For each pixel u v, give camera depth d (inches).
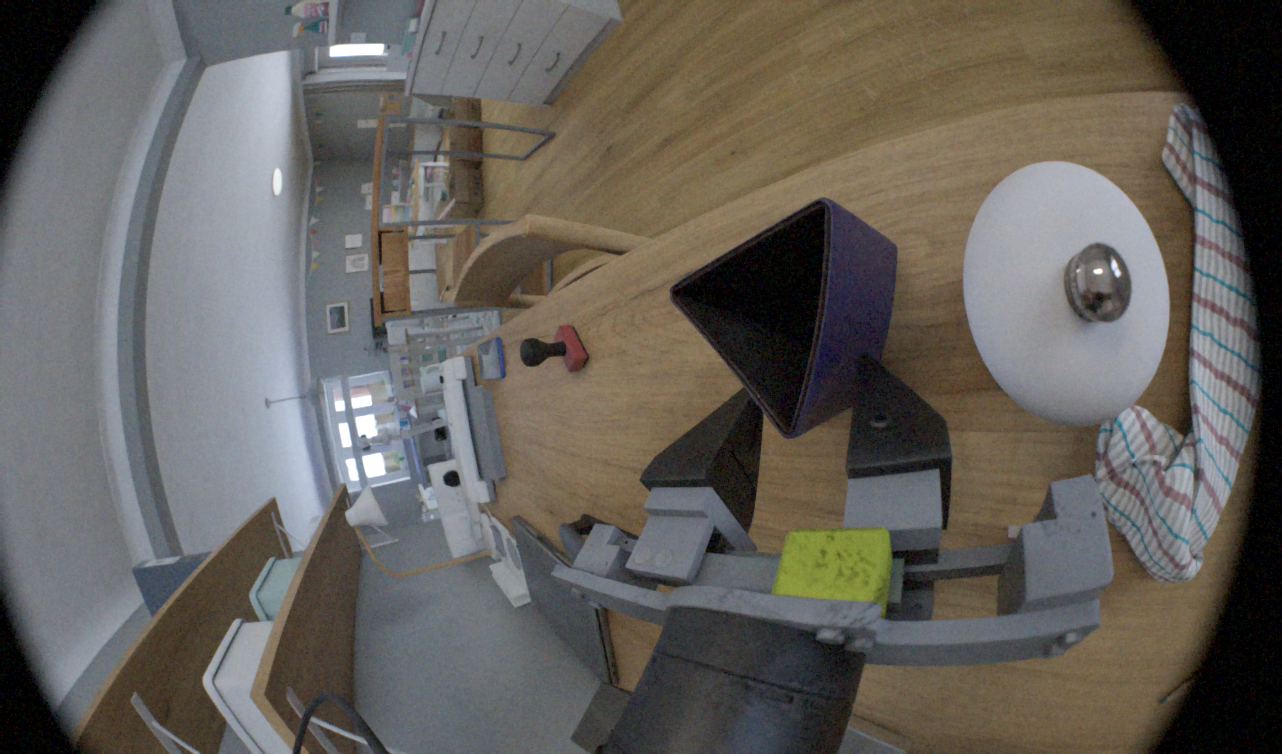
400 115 162.90
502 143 96.26
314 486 156.51
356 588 34.10
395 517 208.68
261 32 25.07
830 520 7.45
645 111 47.08
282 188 119.32
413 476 217.67
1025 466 3.69
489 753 14.82
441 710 18.15
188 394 47.98
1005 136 2.82
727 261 4.91
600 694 3.10
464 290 23.54
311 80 98.59
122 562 15.21
